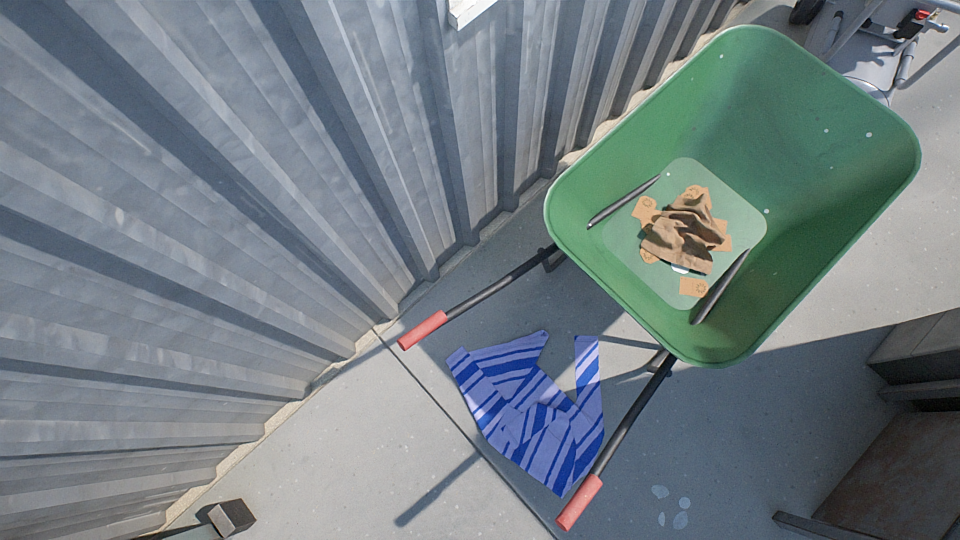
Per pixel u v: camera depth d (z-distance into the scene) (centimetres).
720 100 149.2
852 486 151.5
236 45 62.5
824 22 175.2
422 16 81.5
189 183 72.4
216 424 140.0
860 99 133.6
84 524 127.5
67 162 57.8
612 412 166.9
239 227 87.4
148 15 52.4
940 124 193.0
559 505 159.4
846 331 171.7
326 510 161.5
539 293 179.6
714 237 145.4
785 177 145.9
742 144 149.6
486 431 164.6
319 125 83.5
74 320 75.8
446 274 184.0
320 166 91.5
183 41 57.4
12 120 50.7
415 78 92.8
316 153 88.1
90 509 123.9
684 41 196.7
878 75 159.1
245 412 149.1
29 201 54.7
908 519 124.5
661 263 146.7
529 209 189.1
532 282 180.8
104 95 55.4
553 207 129.5
